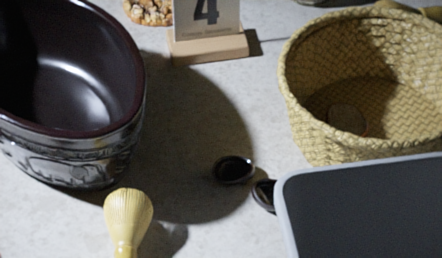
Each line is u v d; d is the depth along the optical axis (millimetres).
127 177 1151
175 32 1279
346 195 985
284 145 1184
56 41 1253
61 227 1100
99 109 1206
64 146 1058
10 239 1089
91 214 1113
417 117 1208
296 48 1178
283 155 1173
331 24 1208
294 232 998
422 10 1307
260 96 1243
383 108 1218
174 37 1284
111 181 1119
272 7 1366
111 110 1202
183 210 1116
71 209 1118
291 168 1158
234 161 1157
